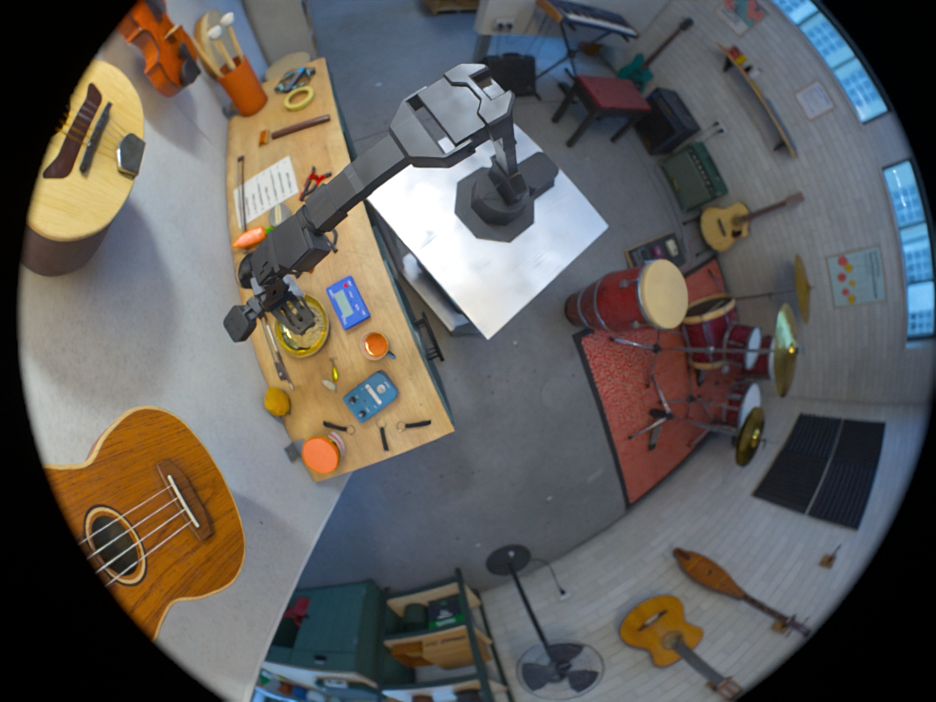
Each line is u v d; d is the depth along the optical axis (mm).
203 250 432
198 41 228
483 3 1100
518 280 660
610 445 1649
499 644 878
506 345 1567
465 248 642
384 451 606
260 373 554
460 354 1516
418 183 633
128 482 65
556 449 1576
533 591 1279
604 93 1301
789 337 656
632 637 572
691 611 573
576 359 1642
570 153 1769
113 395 122
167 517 90
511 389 1553
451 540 1406
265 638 114
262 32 700
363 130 1503
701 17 821
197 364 338
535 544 1500
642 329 1062
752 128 1132
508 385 1551
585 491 1594
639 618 673
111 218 91
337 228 625
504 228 655
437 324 1505
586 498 1592
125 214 175
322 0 1492
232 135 565
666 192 1940
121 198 103
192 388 304
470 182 649
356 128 1495
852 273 688
